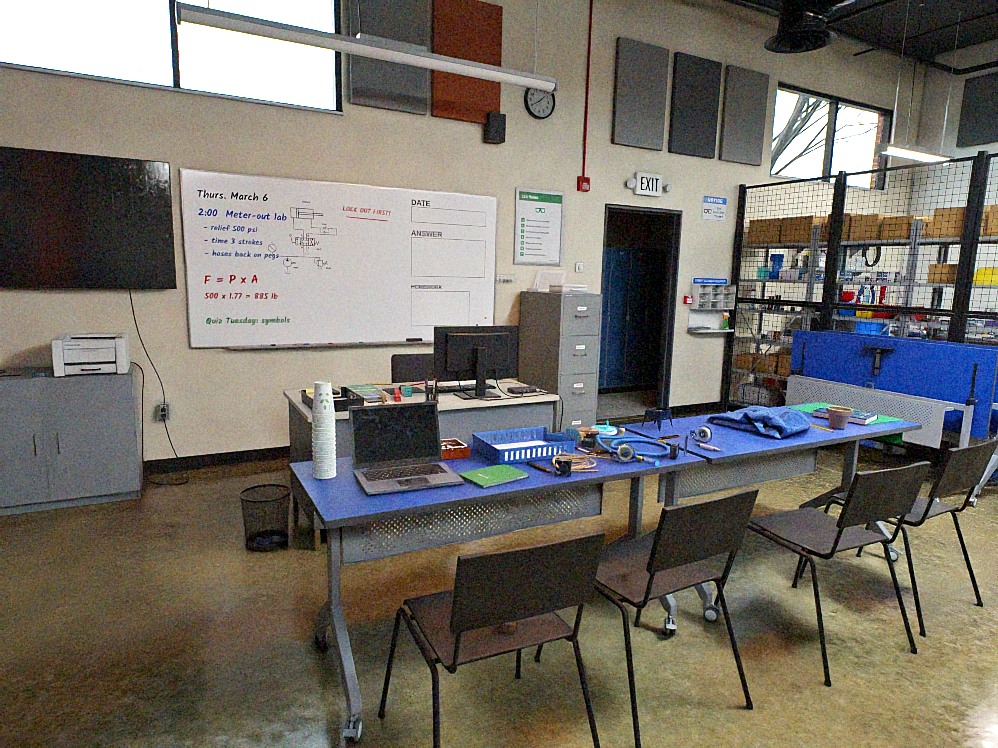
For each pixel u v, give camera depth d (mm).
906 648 2534
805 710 2152
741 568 3197
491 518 2612
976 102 7346
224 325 4459
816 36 4970
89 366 3698
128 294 4164
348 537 2324
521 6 5165
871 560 3329
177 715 2049
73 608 2665
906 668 2402
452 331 3589
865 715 2135
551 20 5313
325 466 2147
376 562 3157
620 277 7628
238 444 4644
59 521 3553
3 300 3855
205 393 4483
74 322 4046
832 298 5755
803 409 3507
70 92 3852
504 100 5223
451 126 5041
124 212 4004
